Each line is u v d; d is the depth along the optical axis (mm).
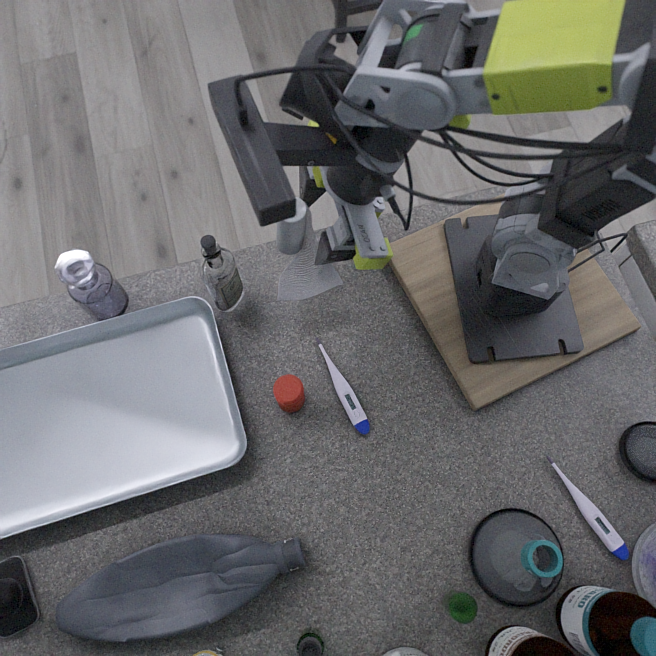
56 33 2028
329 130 481
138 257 1739
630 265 781
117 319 677
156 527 621
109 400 664
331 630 588
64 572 607
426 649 583
